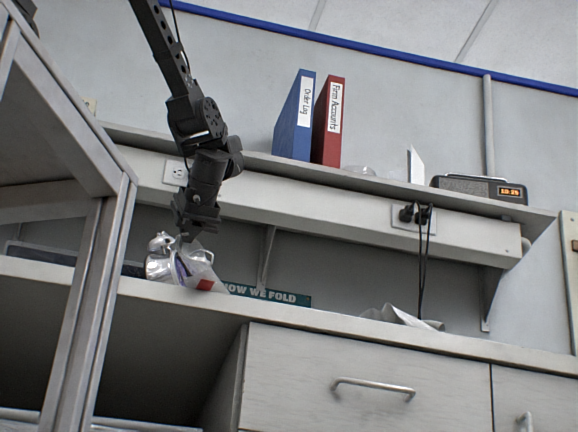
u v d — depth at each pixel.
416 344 1.695
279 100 2.846
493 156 2.893
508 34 3.851
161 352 1.791
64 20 2.806
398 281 2.619
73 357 1.108
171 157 2.332
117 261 1.190
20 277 1.585
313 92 2.509
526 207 2.465
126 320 1.690
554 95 3.124
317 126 2.554
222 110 2.777
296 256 2.583
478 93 3.051
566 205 2.898
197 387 1.918
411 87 2.998
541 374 1.738
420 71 3.041
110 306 1.161
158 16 1.630
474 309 2.631
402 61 3.045
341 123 2.475
